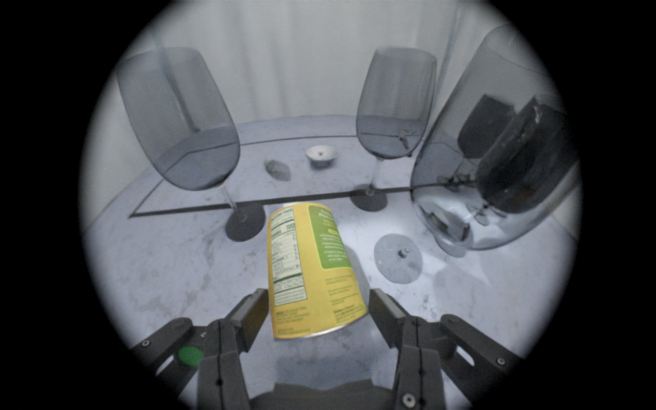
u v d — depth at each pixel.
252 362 0.074
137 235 0.141
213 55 0.362
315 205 0.125
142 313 0.071
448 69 0.504
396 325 0.051
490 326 0.080
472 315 0.095
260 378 0.065
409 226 0.192
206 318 0.093
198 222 0.180
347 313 0.065
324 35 0.416
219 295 0.113
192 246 0.149
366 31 0.406
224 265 0.139
